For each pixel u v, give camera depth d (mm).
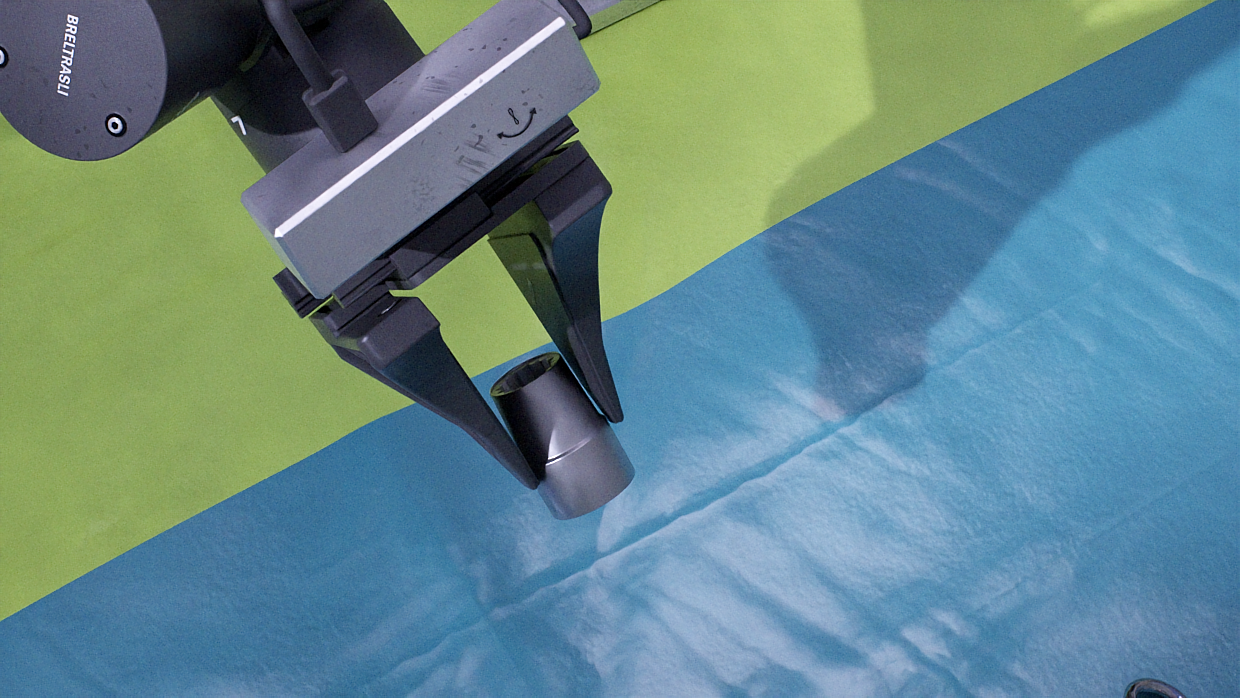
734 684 776
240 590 794
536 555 799
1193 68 907
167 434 826
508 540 801
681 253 864
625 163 884
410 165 535
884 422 826
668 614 789
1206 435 821
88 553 802
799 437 823
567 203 594
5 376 838
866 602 791
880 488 813
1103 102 898
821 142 889
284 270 659
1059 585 792
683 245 866
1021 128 891
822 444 822
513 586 792
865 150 887
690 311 850
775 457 819
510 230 650
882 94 901
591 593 793
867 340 842
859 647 781
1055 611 788
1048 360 838
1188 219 870
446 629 784
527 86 542
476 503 808
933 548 801
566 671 775
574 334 655
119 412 831
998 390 832
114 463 820
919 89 902
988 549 800
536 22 542
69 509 811
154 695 773
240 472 818
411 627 786
